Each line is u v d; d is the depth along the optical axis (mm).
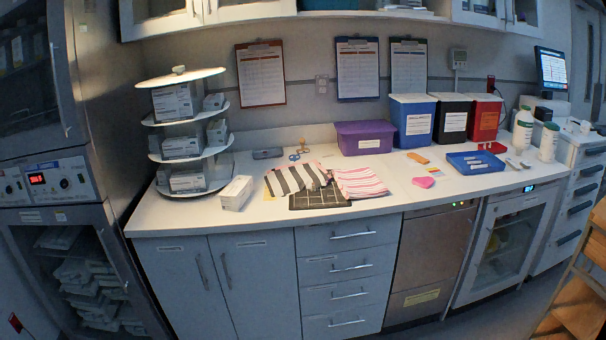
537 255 1439
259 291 1176
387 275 1218
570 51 1545
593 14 1466
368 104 1593
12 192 837
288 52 1449
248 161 1463
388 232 1122
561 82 1425
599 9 1401
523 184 1093
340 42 1435
